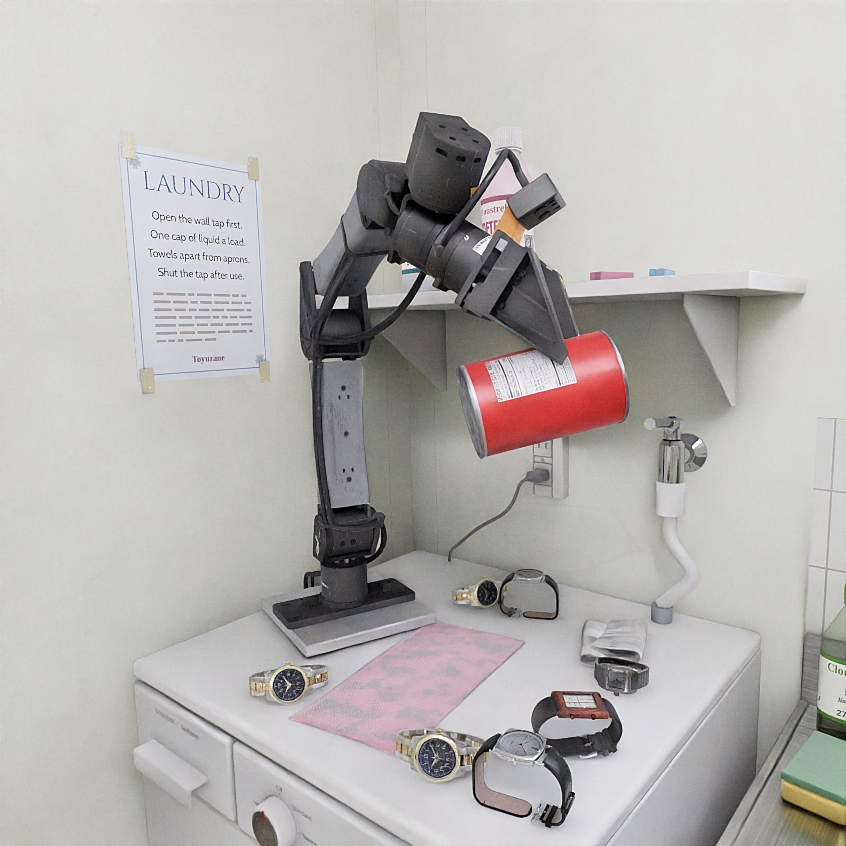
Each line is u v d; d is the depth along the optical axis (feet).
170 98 2.960
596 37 3.238
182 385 3.101
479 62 3.659
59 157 2.641
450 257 2.064
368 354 3.975
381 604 3.163
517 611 3.242
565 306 2.186
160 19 2.901
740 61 2.861
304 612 3.056
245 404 3.363
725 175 2.952
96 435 2.825
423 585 3.598
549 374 1.908
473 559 4.104
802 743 2.671
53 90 2.607
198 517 3.212
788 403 2.905
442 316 3.978
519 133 3.131
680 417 3.205
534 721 2.147
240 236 3.264
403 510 4.307
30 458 2.641
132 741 3.044
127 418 2.919
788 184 2.804
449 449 4.118
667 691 2.509
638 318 3.275
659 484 3.049
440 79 3.832
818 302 2.788
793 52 2.736
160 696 2.736
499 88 3.601
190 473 3.164
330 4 3.579
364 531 3.035
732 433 3.065
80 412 2.770
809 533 2.915
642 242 3.218
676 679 2.592
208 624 3.295
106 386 2.842
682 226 3.093
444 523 4.215
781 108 2.787
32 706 2.713
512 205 2.020
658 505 3.066
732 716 2.701
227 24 3.139
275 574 3.579
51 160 2.620
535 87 3.469
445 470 4.158
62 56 2.623
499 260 1.880
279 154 3.407
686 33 2.982
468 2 3.657
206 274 3.143
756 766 3.179
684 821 2.346
